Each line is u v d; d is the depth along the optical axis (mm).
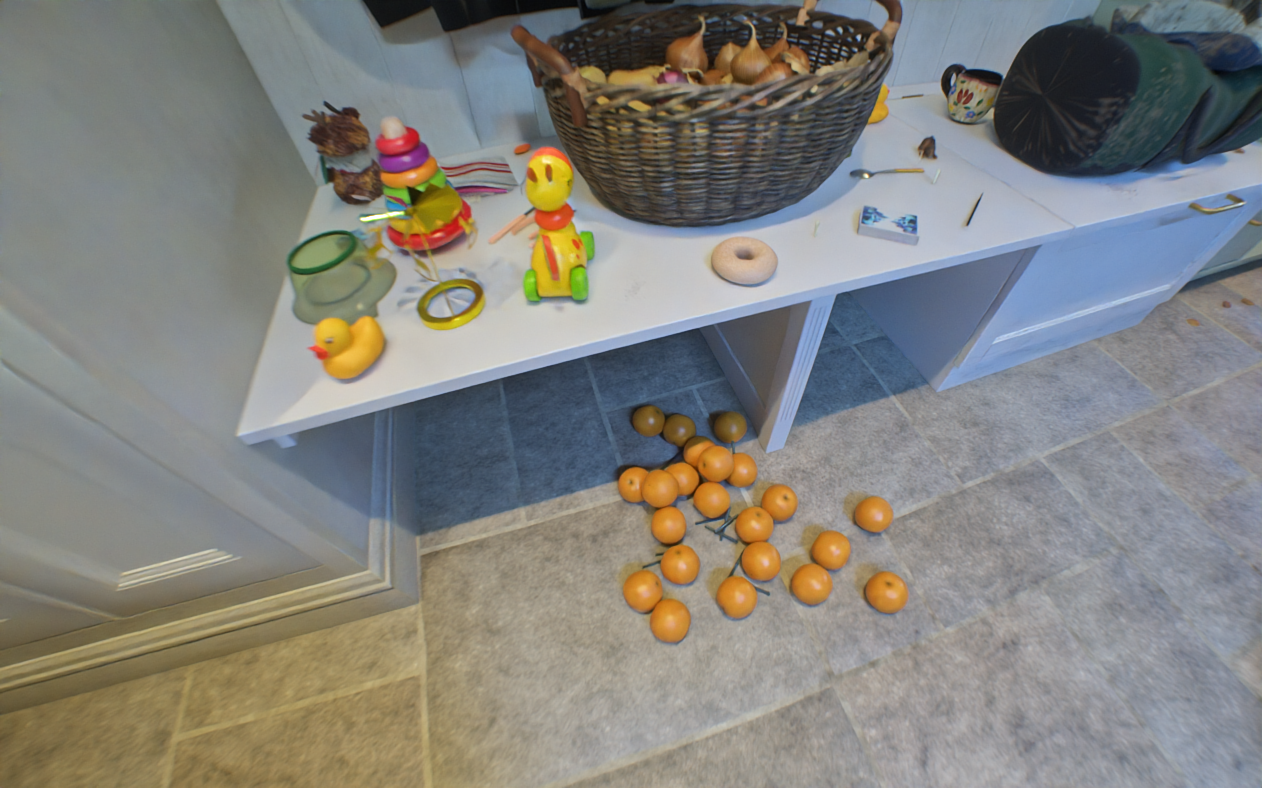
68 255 355
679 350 1222
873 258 656
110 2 450
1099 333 1156
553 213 577
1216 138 753
